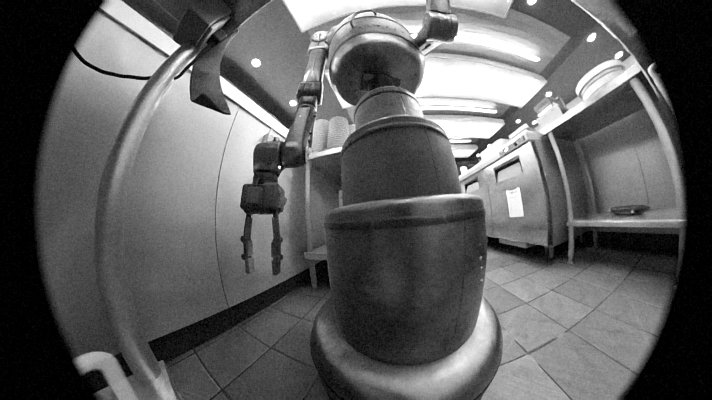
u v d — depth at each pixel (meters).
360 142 0.231
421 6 0.515
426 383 0.078
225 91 0.280
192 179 0.235
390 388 0.083
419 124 0.195
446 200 0.140
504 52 0.660
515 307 0.247
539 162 0.385
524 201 0.539
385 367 0.118
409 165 0.190
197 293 0.193
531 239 0.466
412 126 0.195
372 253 0.157
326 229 0.243
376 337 0.141
